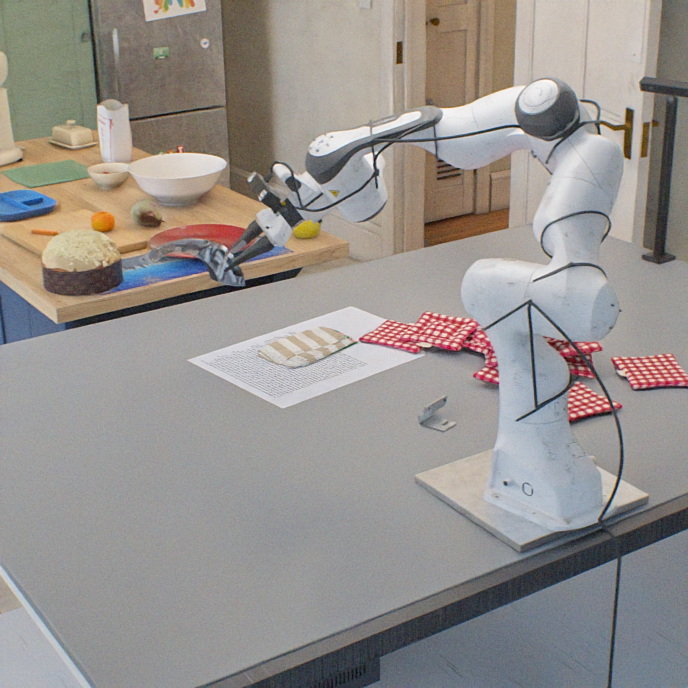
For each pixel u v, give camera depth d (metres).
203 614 1.824
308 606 1.837
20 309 3.164
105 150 4.021
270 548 1.985
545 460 2.014
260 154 6.508
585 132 2.059
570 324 1.920
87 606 1.848
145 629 1.793
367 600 1.848
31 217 3.522
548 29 4.329
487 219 6.471
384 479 2.183
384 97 5.446
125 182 3.841
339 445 2.304
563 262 1.945
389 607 1.831
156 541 2.011
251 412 2.438
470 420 2.387
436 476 2.158
